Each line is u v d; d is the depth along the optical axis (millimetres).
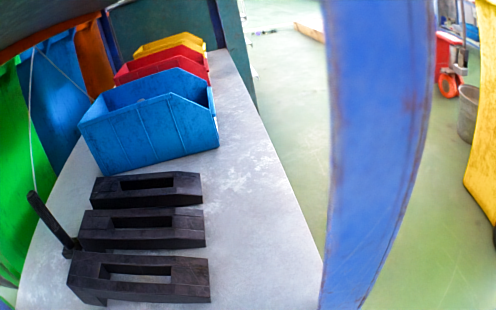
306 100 1683
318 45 2669
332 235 99
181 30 1071
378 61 60
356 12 52
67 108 921
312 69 2105
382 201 93
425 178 962
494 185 618
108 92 531
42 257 334
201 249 320
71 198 453
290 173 1177
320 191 1057
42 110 770
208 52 1077
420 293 598
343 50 58
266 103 1743
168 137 456
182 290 247
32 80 690
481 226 667
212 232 339
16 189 537
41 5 225
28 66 653
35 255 339
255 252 304
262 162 433
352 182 84
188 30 1077
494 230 568
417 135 77
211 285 277
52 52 790
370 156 79
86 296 243
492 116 574
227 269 291
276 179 396
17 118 576
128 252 331
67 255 322
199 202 381
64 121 889
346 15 53
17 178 551
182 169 458
